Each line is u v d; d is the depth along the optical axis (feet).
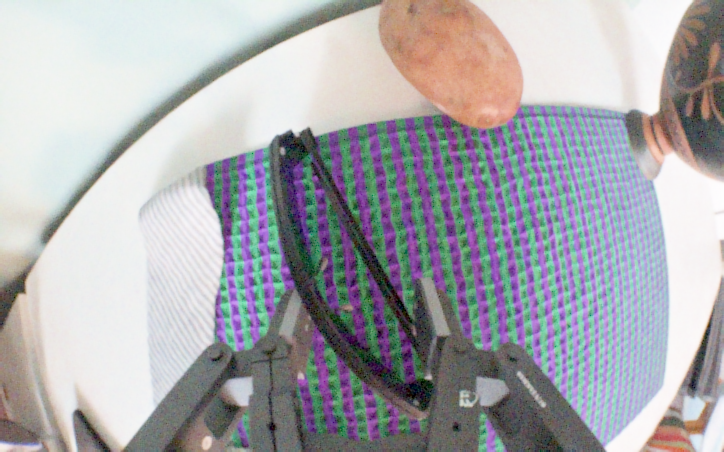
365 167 0.522
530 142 0.530
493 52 0.382
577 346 0.452
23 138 0.287
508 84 0.396
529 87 0.564
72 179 0.588
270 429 0.167
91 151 0.586
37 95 0.267
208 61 0.666
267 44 0.742
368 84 0.562
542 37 0.597
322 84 0.564
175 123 0.560
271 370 0.230
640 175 0.518
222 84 0.573
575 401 0.428
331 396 0.452
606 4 0.666
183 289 0.466
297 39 0.589
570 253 0.488
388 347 0.467
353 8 0.765
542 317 0.468
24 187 0.378
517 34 0.595
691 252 0.476
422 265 0.491
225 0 0.521
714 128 0.172
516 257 0.490
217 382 0.211
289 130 0.407
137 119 0.653
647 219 0.496
